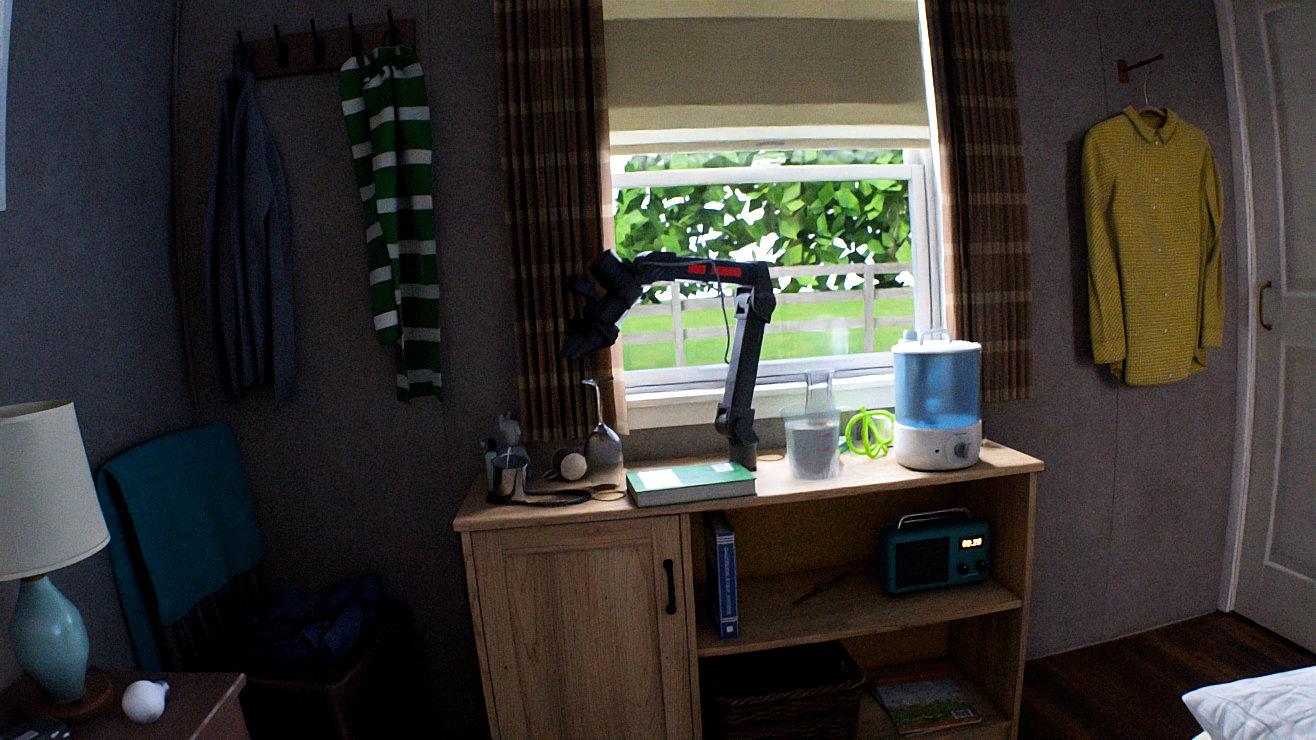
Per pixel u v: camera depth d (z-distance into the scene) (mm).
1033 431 1995
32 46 1061
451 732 1912
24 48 1038
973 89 1771
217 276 1649
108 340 1364
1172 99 1936
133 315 1469
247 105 1583
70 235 1231
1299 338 1823
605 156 1695
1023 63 1873
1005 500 1693
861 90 1857
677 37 1796
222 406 1748
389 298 1648
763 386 1903
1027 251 1832
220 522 1592
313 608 1530
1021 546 1626
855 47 1845
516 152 1675
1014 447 1994
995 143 1790
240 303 1586
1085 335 1982
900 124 1878
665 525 1501
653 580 1520
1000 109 1784
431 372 1769
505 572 1485
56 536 806
